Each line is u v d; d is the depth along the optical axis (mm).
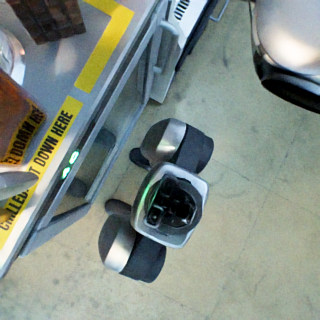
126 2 416
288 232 1304
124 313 1210
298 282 1292
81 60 404
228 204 1287
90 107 401
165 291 1233
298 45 155
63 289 1194
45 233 538
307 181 1331
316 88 163
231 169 1300
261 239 1290
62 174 438
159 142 571
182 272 1246
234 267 1269
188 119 1297
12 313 1168
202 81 1316
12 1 305
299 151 1337
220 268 1263
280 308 1276
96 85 404
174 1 614
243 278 1270
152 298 1226
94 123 467
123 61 427
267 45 163
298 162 1333
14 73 386
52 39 394
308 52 154
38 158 388
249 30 1356
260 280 1276
